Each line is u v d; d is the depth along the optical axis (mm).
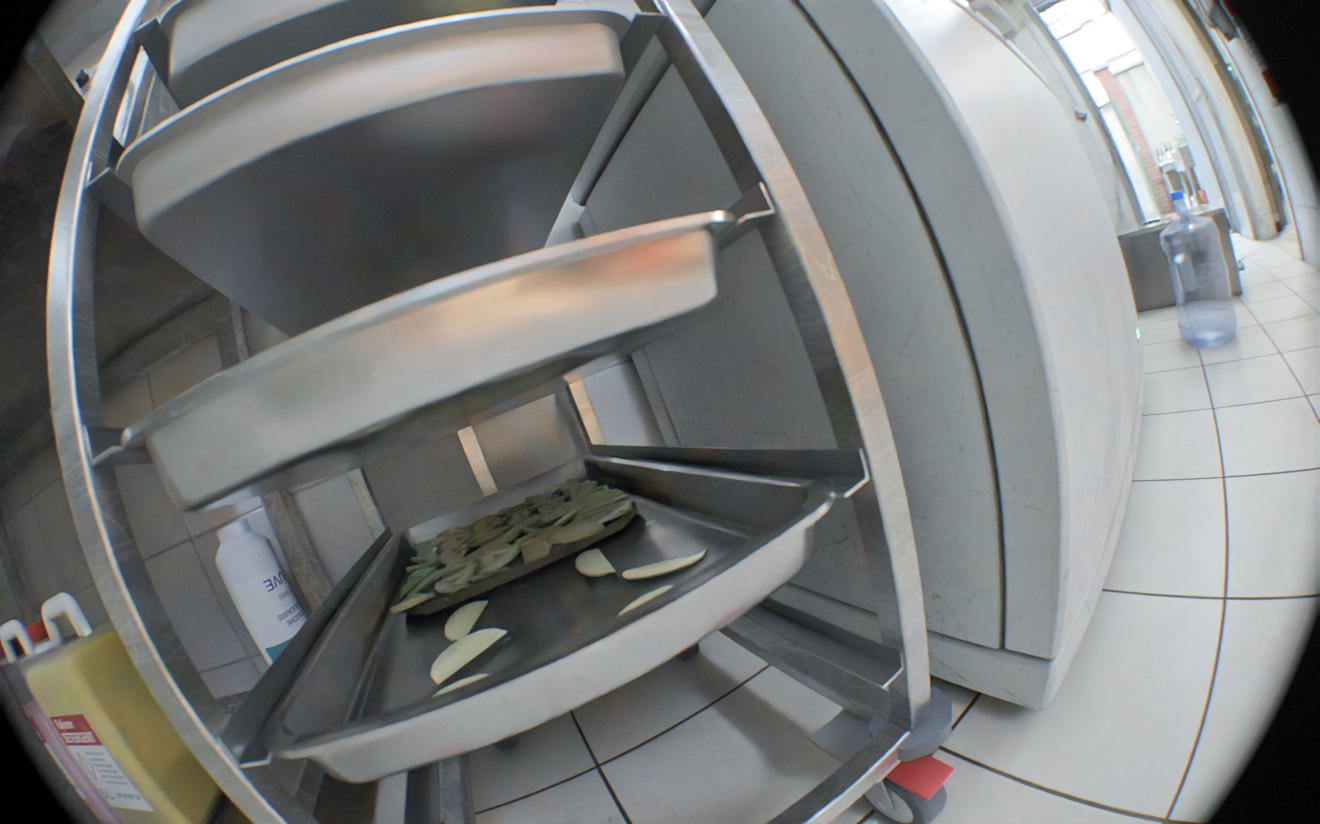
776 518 259
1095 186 546
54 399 65
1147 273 897
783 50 277
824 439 431
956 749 271
